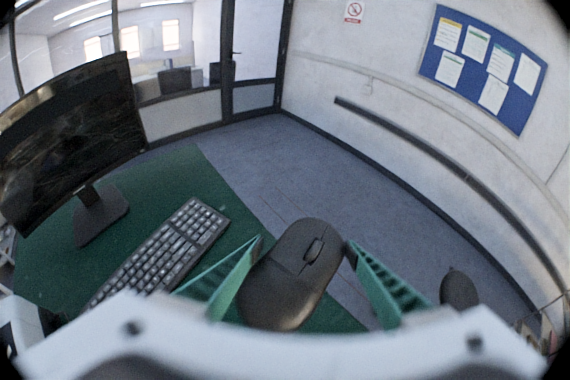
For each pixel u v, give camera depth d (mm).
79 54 2349
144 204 438
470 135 1108
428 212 1652
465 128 1126
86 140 281
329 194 1698
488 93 809
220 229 408
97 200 394
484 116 930
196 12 3770
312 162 2045
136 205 430
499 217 1017
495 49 561
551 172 433
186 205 429
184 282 314
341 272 1144
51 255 232
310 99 2453
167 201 459
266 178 1765
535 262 590
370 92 1758
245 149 2093
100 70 235
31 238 221
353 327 280
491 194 1050
